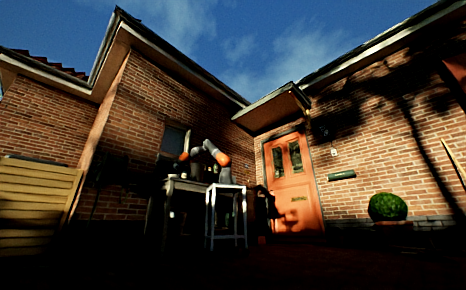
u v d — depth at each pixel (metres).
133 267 1.453
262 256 1.892
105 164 1.820
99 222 1.944
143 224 2.249
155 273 1.245
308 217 3.321
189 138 3.245
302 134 3.912
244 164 4.150
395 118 2.773
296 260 1.632
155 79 3.049
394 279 1.001
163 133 3.056
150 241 2.037
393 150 2.674
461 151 2.211
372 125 2.961
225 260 1.701
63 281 1.081
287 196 3.734
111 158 1.941
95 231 1.897
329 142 3.368
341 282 0.968
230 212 3.176
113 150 2.254
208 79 3.739
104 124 2.272
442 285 0.893
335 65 3.490
